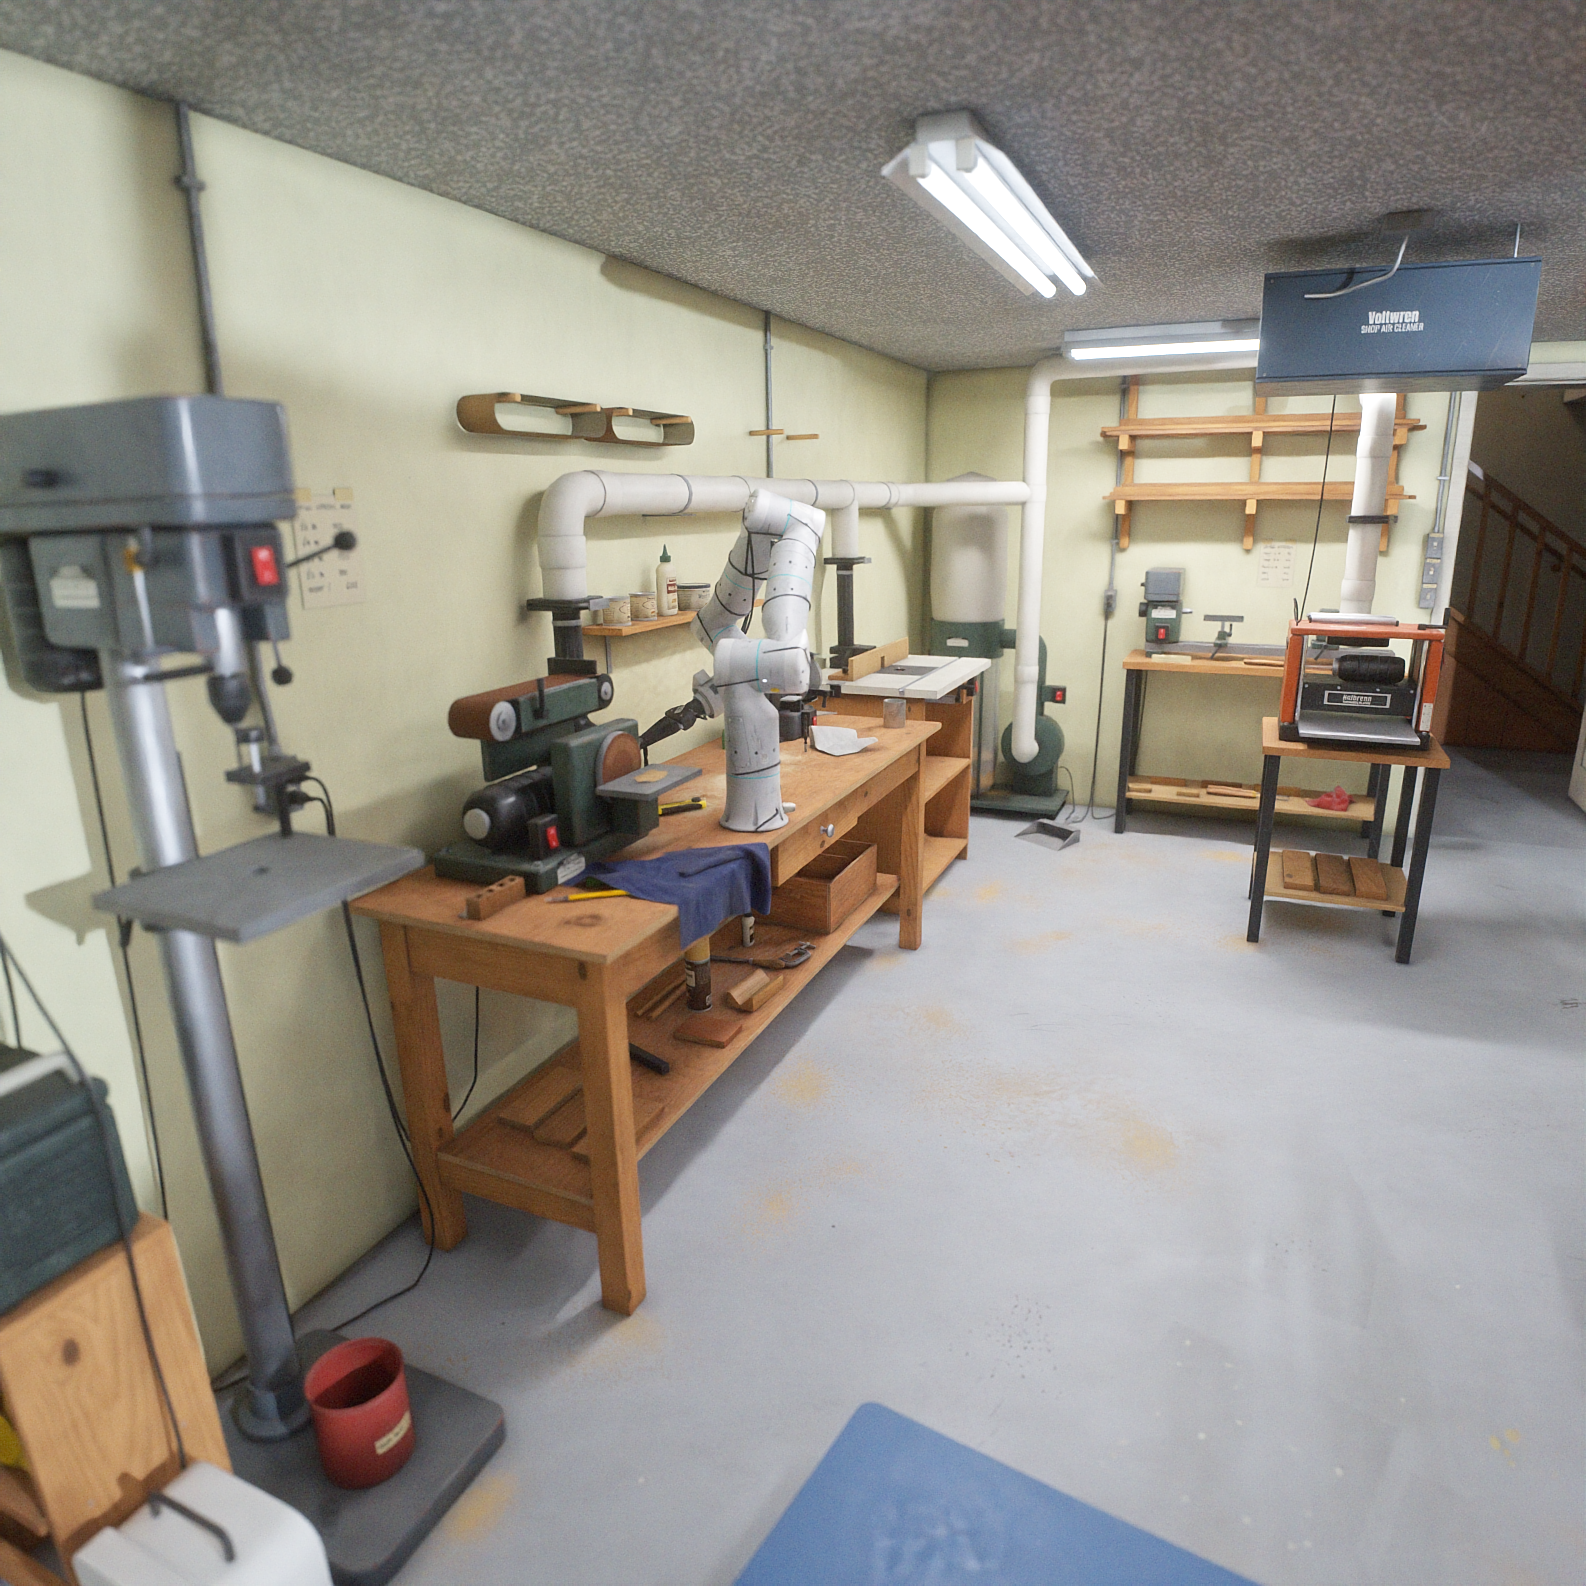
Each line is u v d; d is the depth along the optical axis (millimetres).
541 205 2145
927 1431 1545
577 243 2469
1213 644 4487
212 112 1570
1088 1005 3197
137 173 1496
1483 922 3749
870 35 1376
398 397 2018
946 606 4921
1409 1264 2070
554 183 1999
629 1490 1622
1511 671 6255
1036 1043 2979
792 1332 1943
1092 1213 2256
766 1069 2867
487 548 2302
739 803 2339
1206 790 4800
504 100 1575
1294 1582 1448
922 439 5095
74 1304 1247
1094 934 3720
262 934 1201
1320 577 4593
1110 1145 2496
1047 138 1784
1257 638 4767
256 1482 1576
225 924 1182
